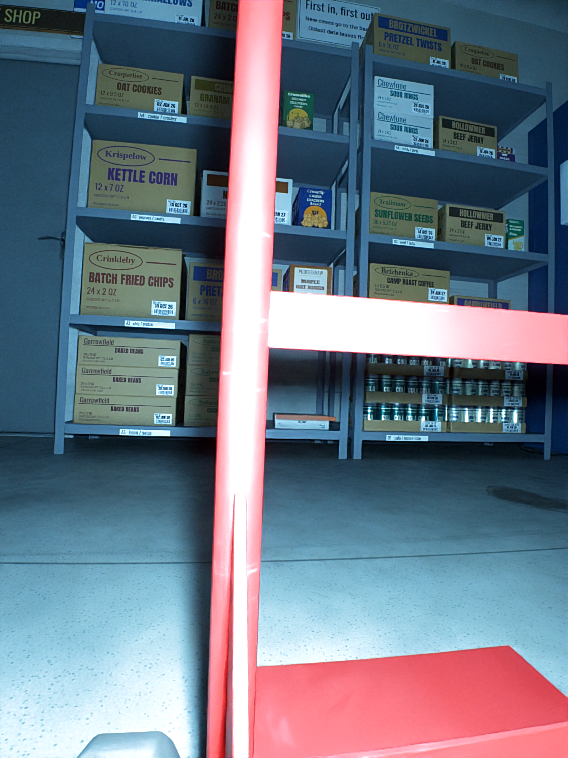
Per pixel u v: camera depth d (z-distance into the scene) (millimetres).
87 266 1619
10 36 1962
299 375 2182
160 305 1664
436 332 222
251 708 196
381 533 848
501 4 2328
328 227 1780
